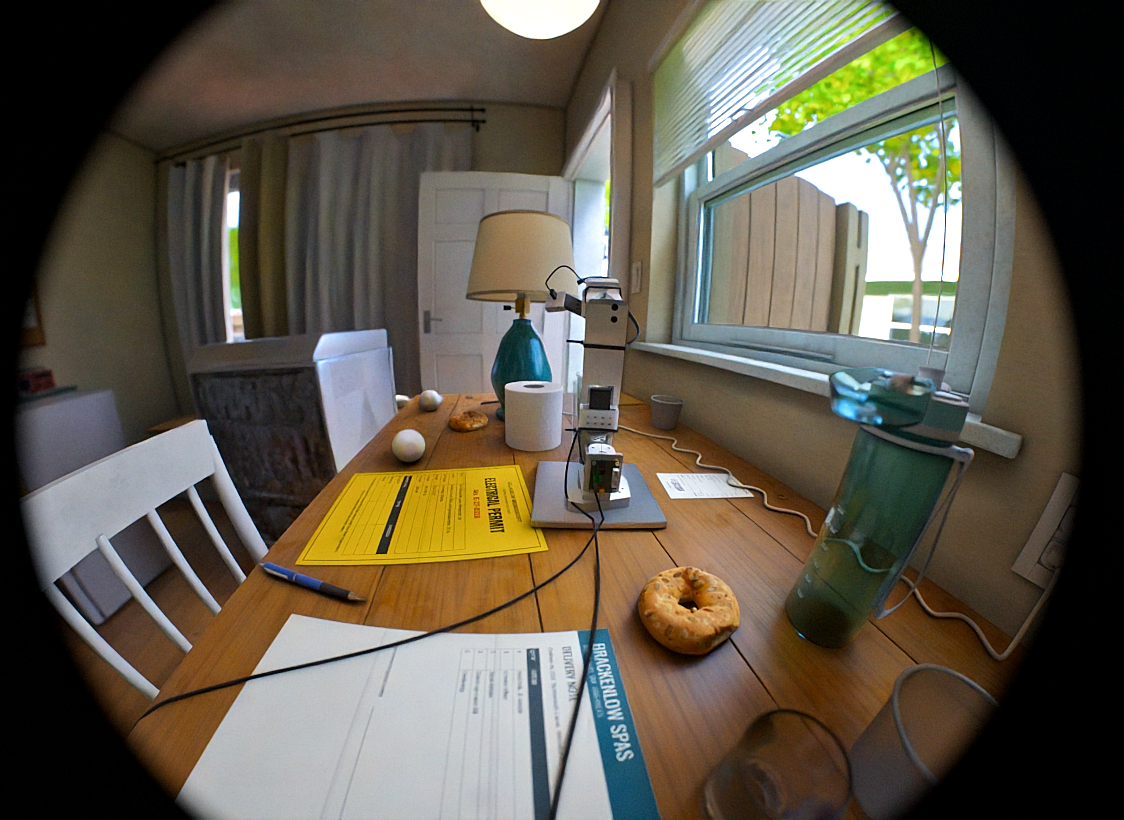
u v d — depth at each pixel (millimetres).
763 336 642
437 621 219
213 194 1417
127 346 1355
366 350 1225
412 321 2067
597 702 161
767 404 523
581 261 1947
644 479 476
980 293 204
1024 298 123
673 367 859
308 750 105
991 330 193
